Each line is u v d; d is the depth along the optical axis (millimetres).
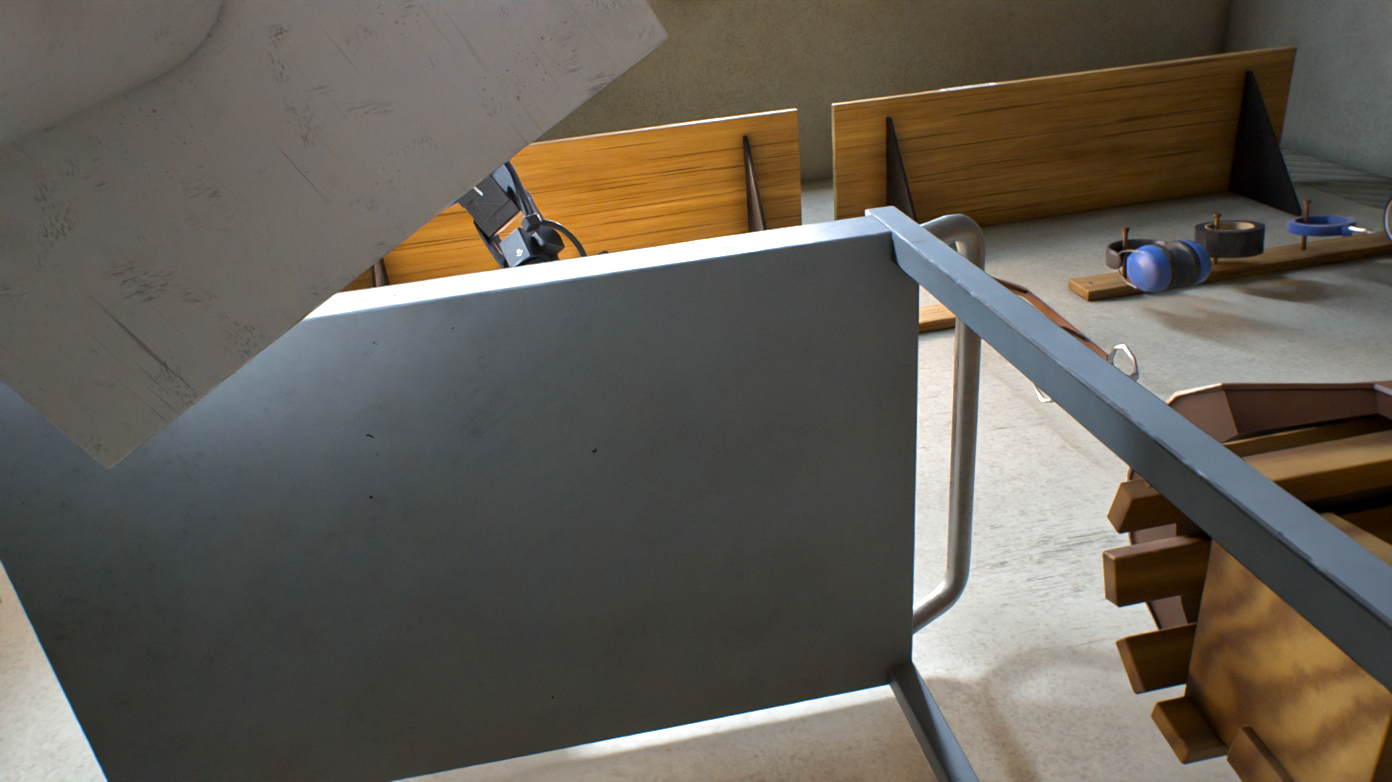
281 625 781
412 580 783
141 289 538
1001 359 1595
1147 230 2077
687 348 738
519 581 800
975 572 1115
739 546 822
